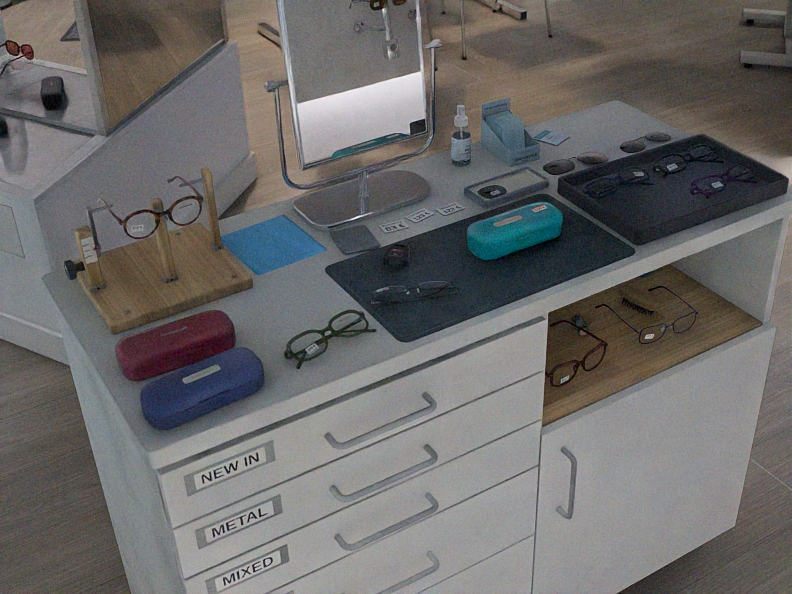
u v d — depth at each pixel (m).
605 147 1.968
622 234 1.688
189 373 1.359
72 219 2.843
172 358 1.414
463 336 1.500
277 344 1.481
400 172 1.883
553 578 1.945
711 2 5.380
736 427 2.044
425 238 1.707
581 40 4.966
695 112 4.243
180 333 1.434
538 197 1.809
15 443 2.684
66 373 2.926
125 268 1.627
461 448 1.620
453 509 1.683
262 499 1.443
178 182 3.365
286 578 1.547
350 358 1.448
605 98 4.386
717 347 1.899
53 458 2.632
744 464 2.133
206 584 1.462
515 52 4.860
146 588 1.823
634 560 2.077
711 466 2.063
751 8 5.287
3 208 2.753
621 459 1.876
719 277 2.018
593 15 5.258
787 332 2.972
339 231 1.731
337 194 1.822
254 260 1.670
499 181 1.853
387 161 1.806
